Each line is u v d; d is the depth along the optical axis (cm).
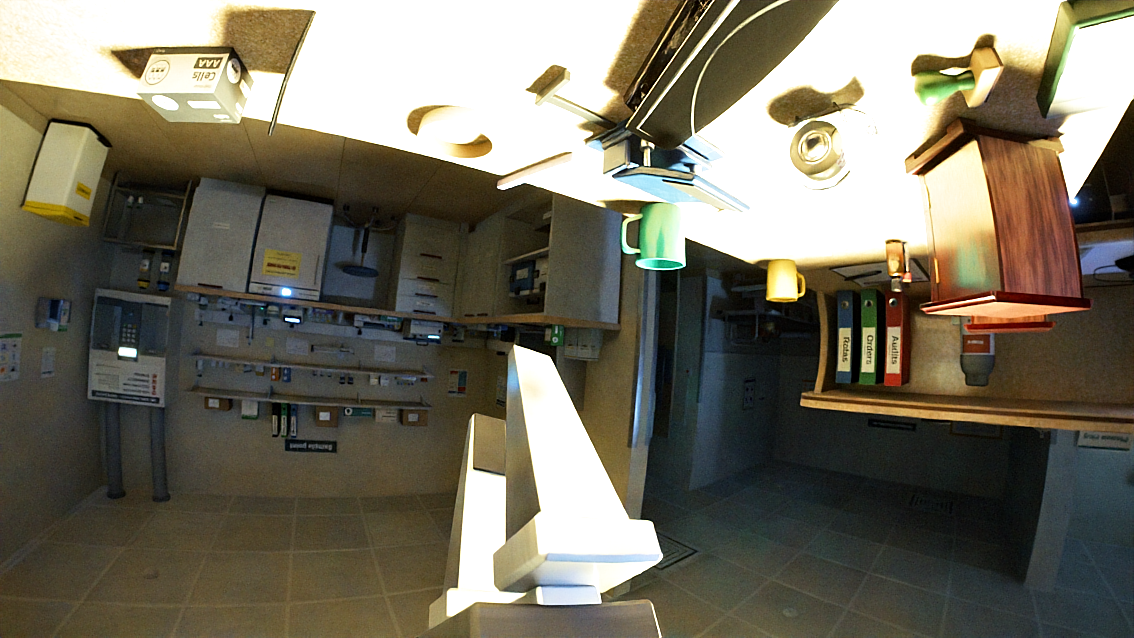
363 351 334.1
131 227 214.0
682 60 21.6
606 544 7.7
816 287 109.7
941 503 288.8
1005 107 18.9
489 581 11.8
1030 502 156.9
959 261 25.4
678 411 444.8
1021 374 72.3
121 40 17.8
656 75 27.1
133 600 105.9
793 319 405.0
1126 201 45.3
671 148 31.4
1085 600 91.4
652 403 227.7
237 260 228.9
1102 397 50.7
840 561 220.3
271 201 243.8
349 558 214.3
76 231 154.1
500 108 35.5
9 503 90.4
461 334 369.3
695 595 205.3
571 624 7.3
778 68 24.5
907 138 28.1
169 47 20.2
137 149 160.4
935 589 156.7
